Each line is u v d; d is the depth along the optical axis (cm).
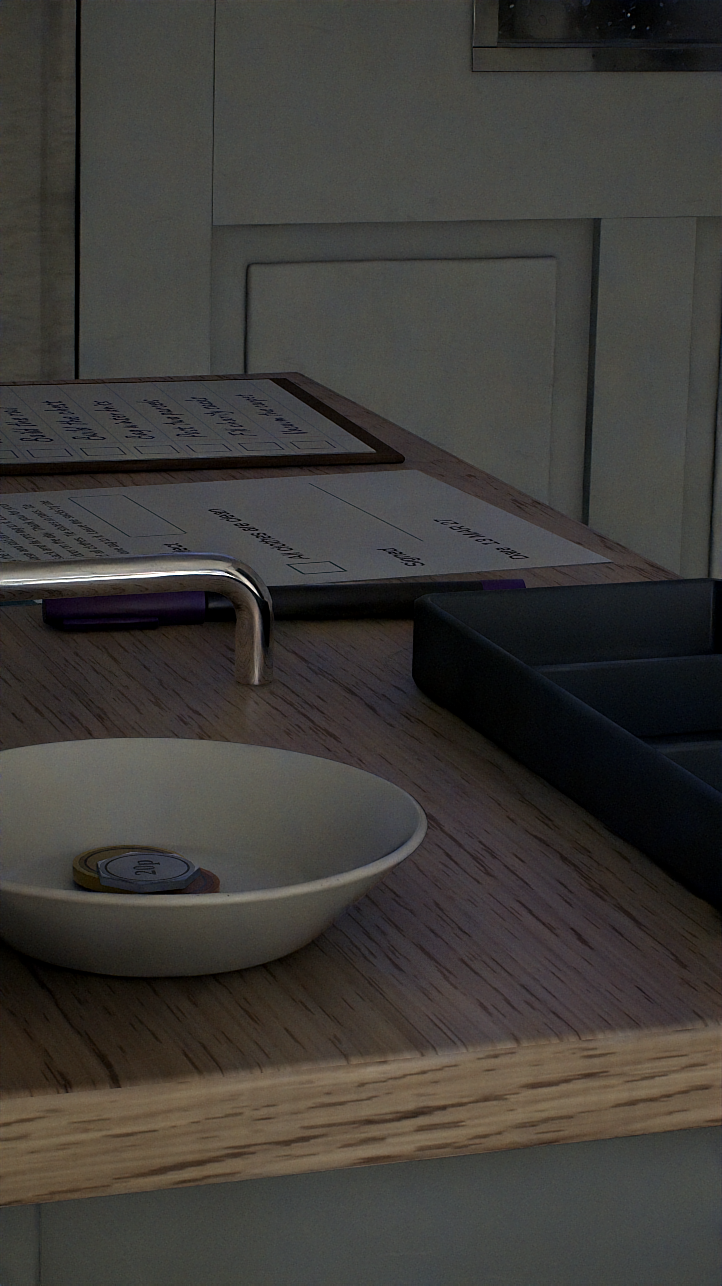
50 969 65.1
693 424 260.9
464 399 253.2
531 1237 65.2
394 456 115.4
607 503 258.6
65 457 113.4
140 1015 62.7
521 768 79.4
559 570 100.0
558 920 68.6
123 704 84.1
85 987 64.1
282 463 114.3
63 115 235.3
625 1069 62.6
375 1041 61.7
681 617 88.5
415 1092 61.3
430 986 64.6
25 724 82.1
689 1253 66.5
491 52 246.3
